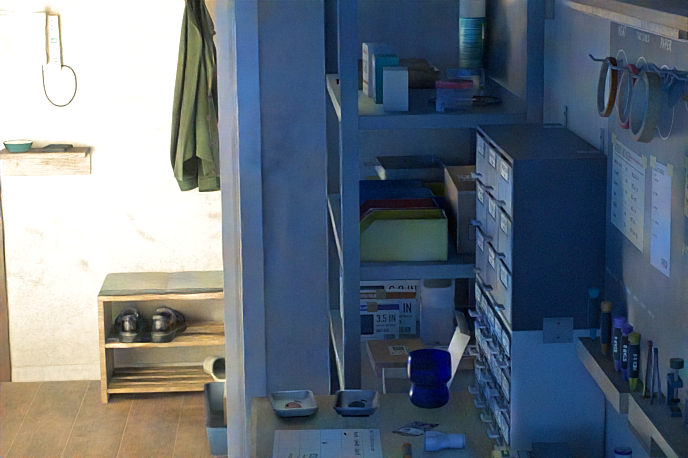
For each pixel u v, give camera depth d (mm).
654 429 1876
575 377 2580
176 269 6225
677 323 2063
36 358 6267
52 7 5998
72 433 5626
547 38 3073
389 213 3195
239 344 4056
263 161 3916
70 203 6151
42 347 6259
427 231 3100
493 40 3807
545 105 3111
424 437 2707
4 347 6236
